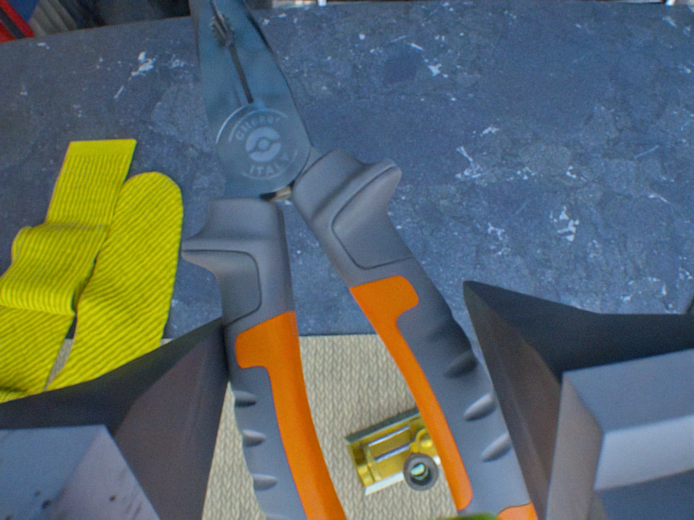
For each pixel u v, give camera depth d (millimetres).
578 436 52
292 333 109
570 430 54
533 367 66
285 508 98
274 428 100
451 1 469
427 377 97
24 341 333
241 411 104
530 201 367
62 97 444
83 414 66
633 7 458
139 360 89
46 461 54
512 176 377
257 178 112
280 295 107
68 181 392
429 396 97
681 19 450
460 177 379
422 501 281
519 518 92
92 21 1753
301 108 418
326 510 100
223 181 390
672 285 331
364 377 315
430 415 98
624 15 453
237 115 114
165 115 424
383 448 291
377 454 290
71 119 431
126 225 372
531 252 349
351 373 317
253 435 102
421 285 102
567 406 54
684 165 374
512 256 348
